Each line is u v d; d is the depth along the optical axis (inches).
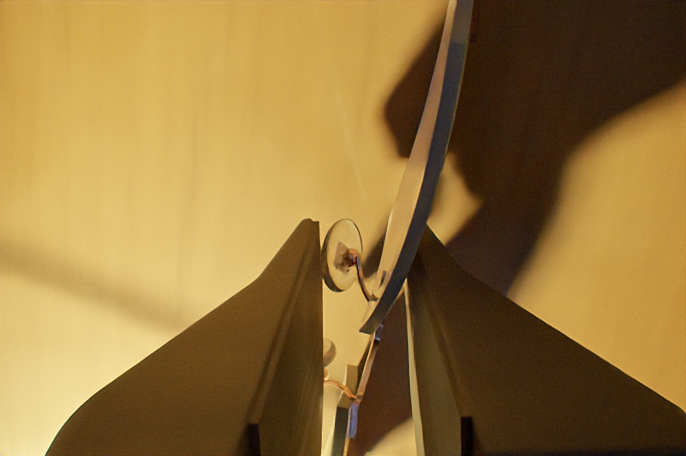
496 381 4.43
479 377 4.47
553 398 4.26
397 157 6.88
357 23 6.52
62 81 7.26
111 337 8.26
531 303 7.14
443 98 5.19
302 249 6.19
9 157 7.69
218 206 7.42
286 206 7.28
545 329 4.91
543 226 6.85
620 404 4.18
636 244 6.74
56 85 7.29
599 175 6.58
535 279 7.05
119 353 8.32
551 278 7.01
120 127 7.32
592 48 6.22
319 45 6.65
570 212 6.75
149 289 7.93
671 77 6.18
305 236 6.42
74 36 7.07
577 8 6.13
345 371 7.83
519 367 4.54
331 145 6.97
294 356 5.30
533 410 4.17
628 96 6.30
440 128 5.24
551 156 6.60
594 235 6.79
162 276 7.84
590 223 6.75
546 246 6.91
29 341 8.51
